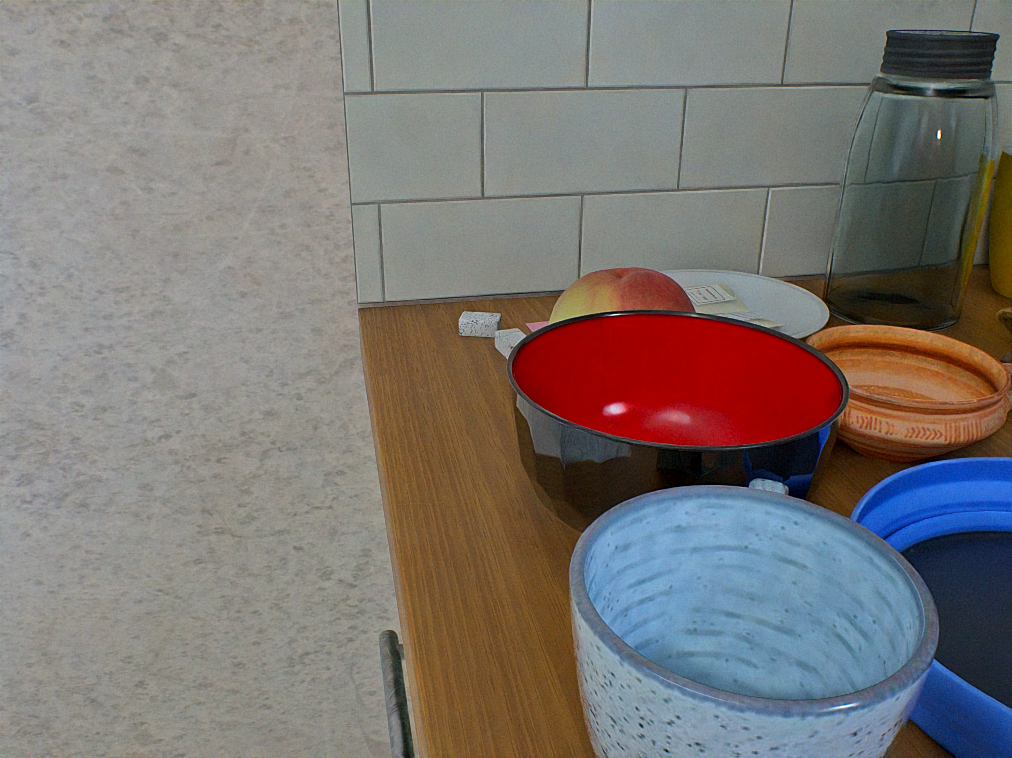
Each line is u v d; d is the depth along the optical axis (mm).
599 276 491
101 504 683
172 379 653
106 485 677
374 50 584
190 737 793
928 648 199
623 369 440
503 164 632
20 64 550
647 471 315
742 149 664
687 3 612
